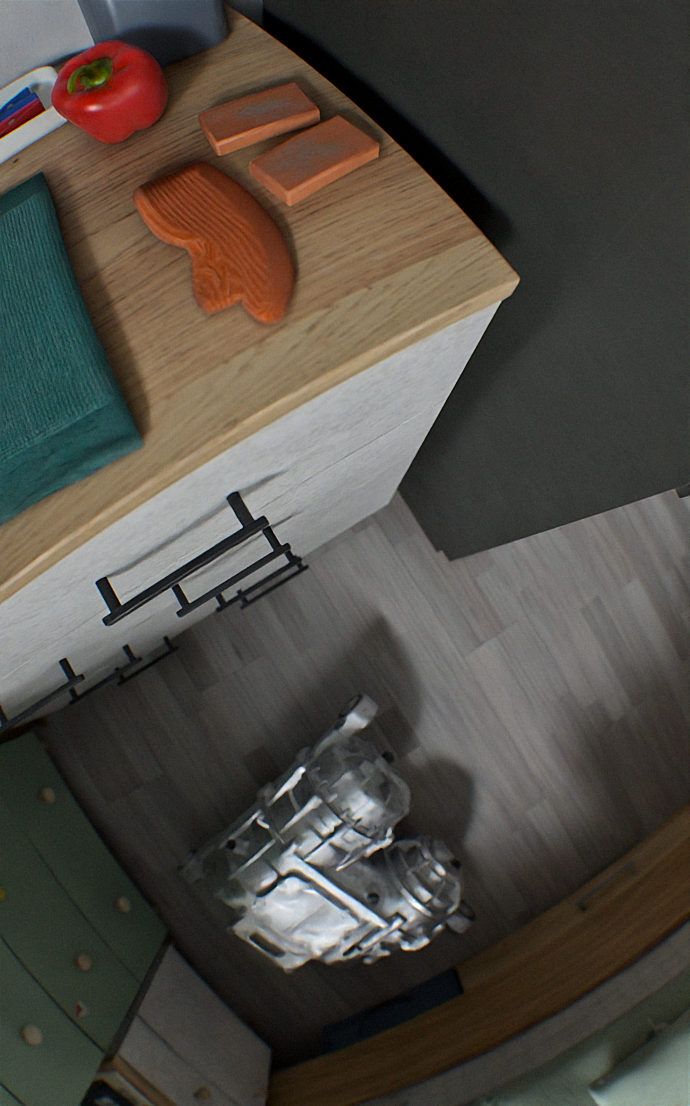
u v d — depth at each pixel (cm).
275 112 27.8
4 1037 43.2
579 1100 45.6
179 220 26.8
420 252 28.3
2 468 25.6
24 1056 43.1
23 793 87.7
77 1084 46.1
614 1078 42.4
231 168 28.7
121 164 28.6
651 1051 43.4
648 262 23.8
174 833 111.6
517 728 116.2
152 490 27.5
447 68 25.4
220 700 115.1
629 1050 49.5
